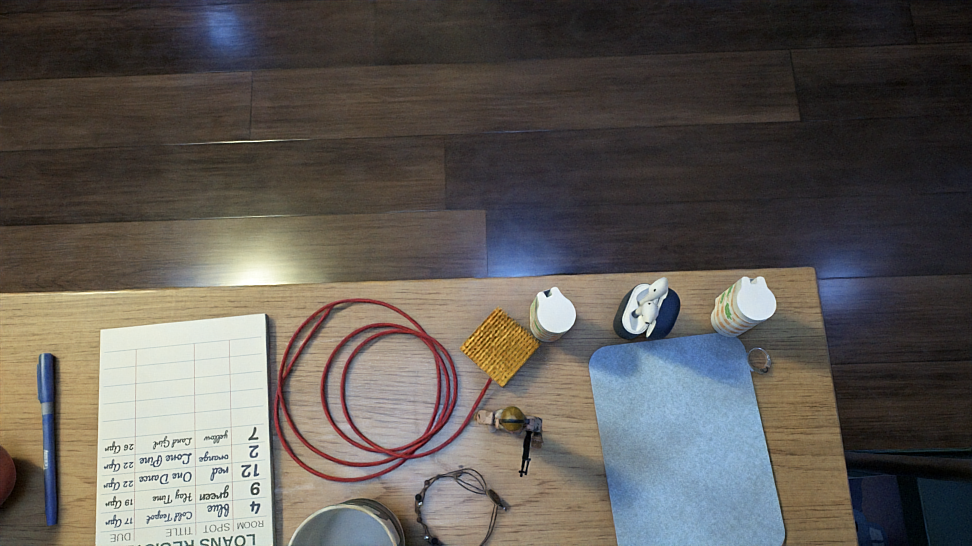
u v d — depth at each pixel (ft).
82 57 4.959
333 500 1.799
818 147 4.621
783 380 1.834
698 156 4.633
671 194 4.576
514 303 1.906
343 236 4.580
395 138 4.734
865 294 4.379
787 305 1.880
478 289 1.918
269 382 1.866
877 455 2.690
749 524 1.744
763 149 4.630
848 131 4.641
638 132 4.687
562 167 4.645
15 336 1.929
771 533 1.738
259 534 1.757
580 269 4.476
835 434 1.798
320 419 1.849
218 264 4.562
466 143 4.708
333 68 4.874
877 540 3.508
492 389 1.853
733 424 1.803
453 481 1.800
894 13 4.835
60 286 4.561
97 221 4.661
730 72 4.770
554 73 4.810
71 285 4.561
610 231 4.530
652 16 4.890
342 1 4.999
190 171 4.725
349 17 4.966
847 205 4.520
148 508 1.780
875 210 4.506
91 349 1.913
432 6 4.965
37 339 1.925
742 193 4.562
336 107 4.802
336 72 4.866
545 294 1.800
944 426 4.177
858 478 3.581
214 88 4.867
